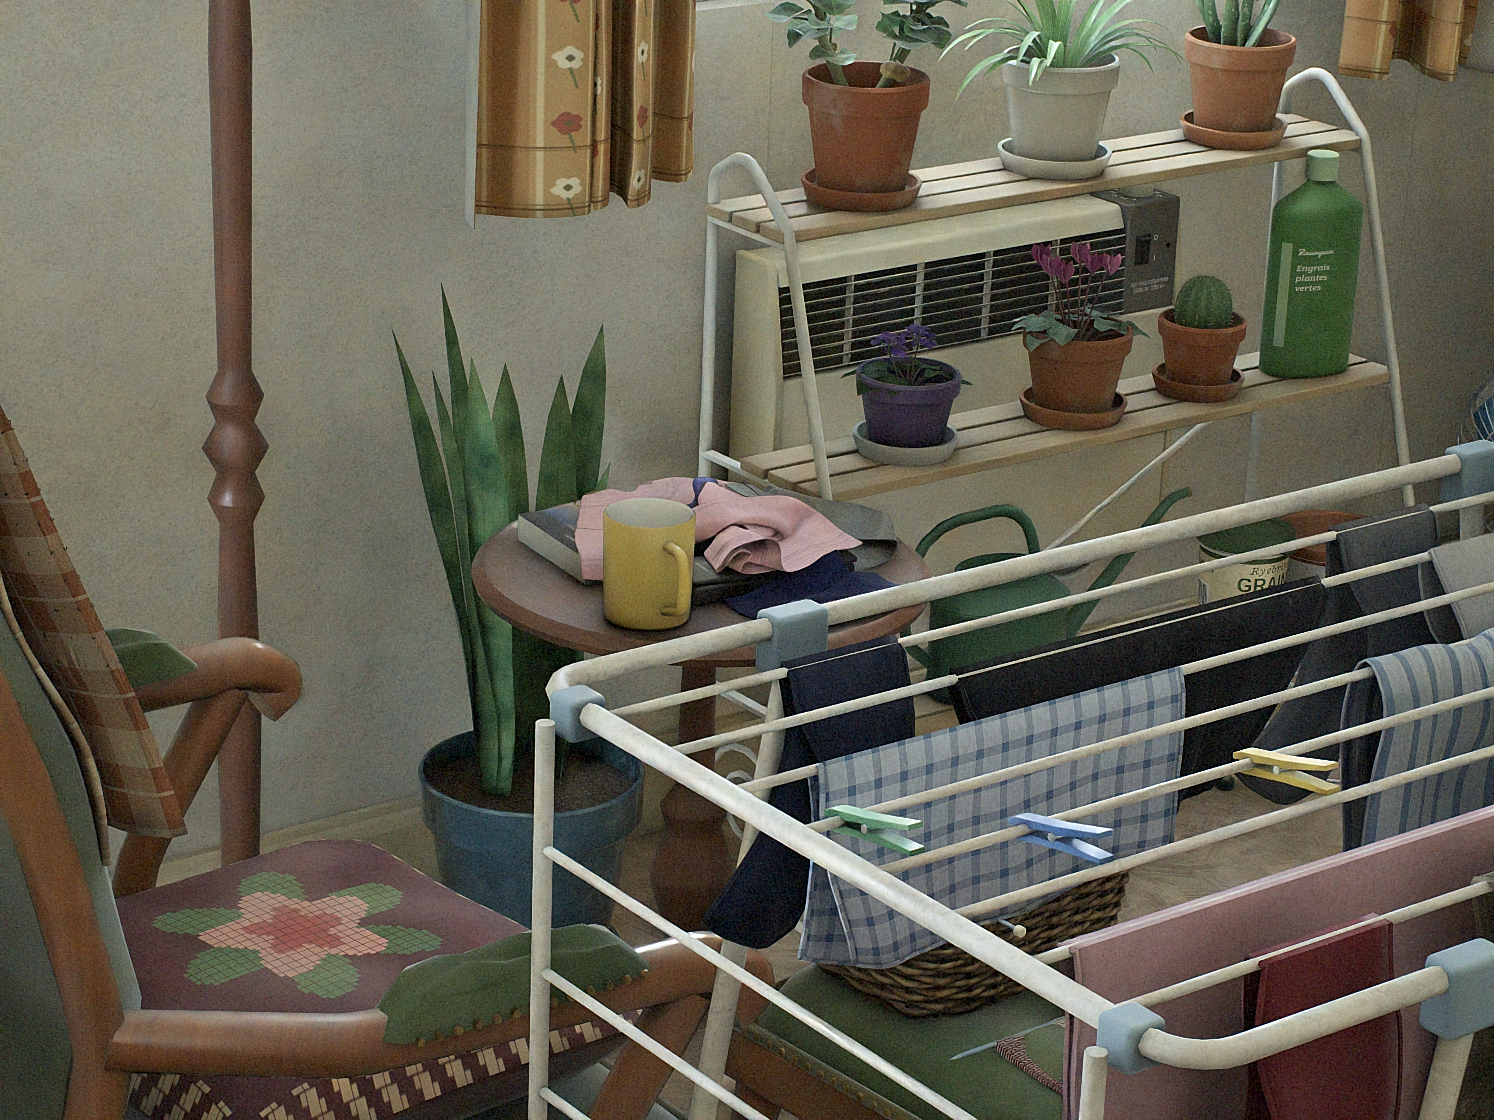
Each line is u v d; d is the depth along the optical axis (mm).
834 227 3487
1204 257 4362
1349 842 2163
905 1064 2959
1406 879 1884
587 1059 2596
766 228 3471
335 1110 2440
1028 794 2034
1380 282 3909
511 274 3756
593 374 3681
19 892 2163
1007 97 3695
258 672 2837
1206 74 3805
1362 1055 1803
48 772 2130
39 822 2102
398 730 3846
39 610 2154
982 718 2085
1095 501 4234
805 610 2142
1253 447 4112
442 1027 2253
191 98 3470
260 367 3607
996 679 2085
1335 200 3831
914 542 4079
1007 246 4043
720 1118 3485
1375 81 4448
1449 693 2133
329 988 2523
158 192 3479
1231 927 1812
